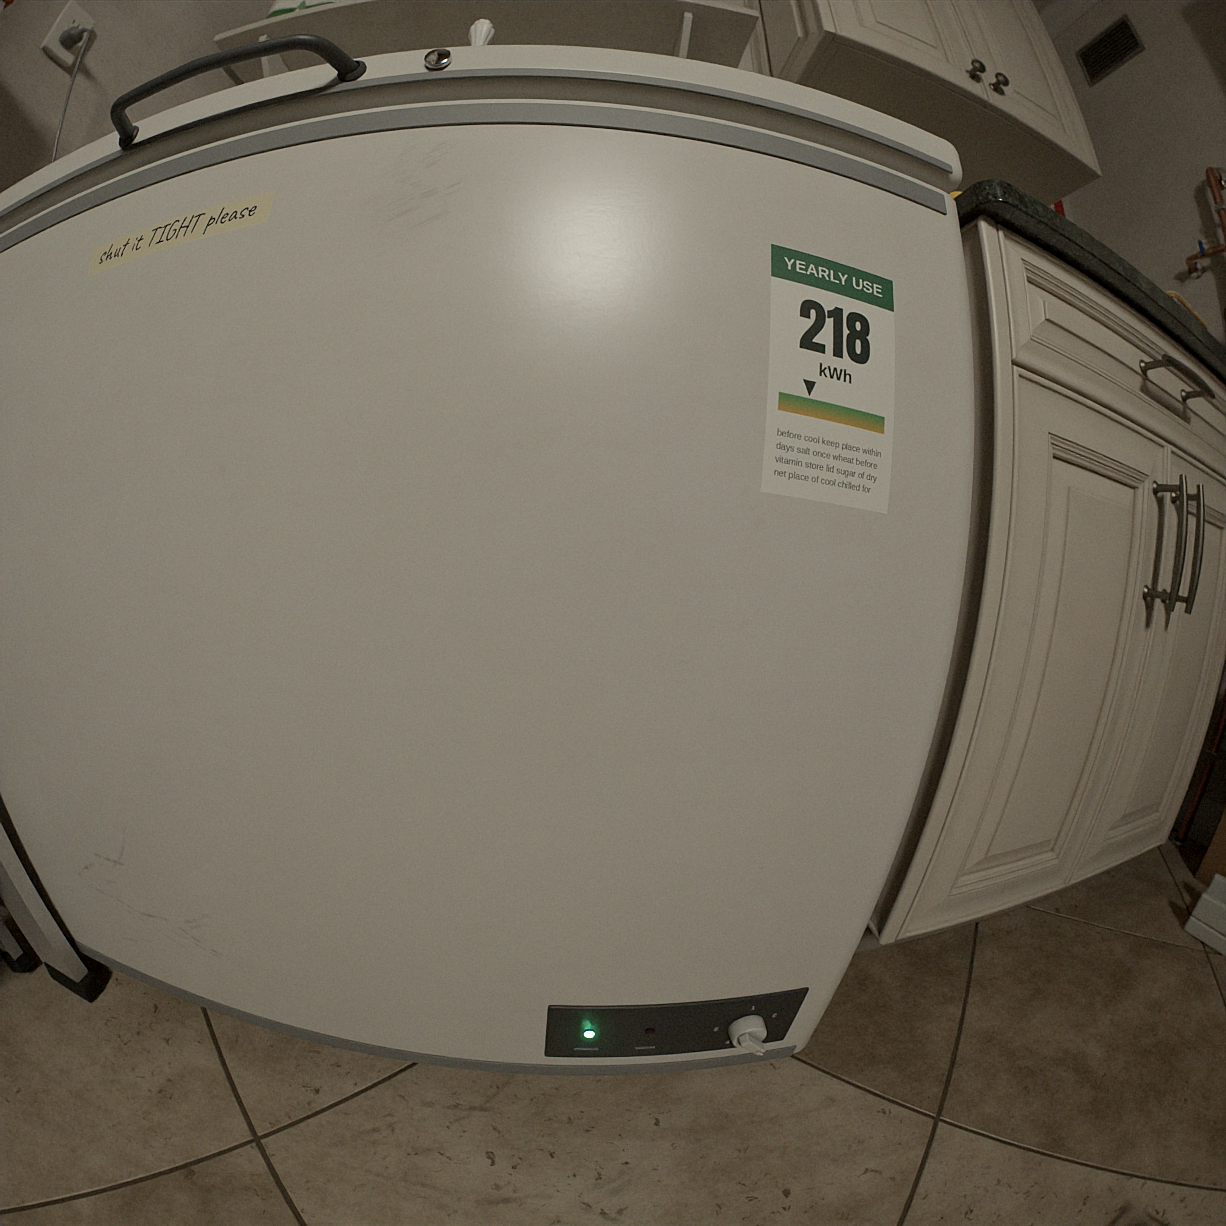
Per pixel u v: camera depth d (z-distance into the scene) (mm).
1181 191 401
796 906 304
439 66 201
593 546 260
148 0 313
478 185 225
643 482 255
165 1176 165
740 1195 230
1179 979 263
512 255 233
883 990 442
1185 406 328
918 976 451
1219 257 377
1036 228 279
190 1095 252
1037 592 358
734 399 248
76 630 261
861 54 462
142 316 228
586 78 207
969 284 341
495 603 264
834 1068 349
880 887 309
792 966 316
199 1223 139
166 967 315
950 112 514
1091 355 326
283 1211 179
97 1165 141
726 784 284
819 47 478
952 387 247
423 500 254
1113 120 487
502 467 253
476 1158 270
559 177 225
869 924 448
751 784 285
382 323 238
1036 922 483
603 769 281
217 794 282
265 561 257
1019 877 417
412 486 253
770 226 231
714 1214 215
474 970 308
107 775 280
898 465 255
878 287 236
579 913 299
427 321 238
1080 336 317
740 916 303
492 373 244
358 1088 321
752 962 313
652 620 267
